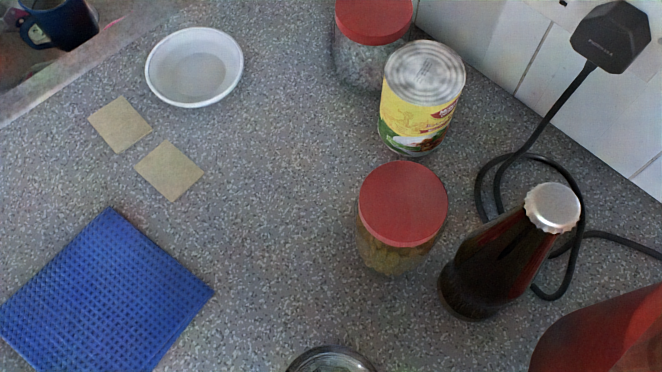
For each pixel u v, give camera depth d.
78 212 0.523
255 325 0.476
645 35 0.380
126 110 0.573
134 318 0.472
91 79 0.595
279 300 0.486
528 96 0.566
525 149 0.526
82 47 0.612
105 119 0.568
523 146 0.527
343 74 0.586
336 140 0.562
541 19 0.482
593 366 0.339
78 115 0.574
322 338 0.471
